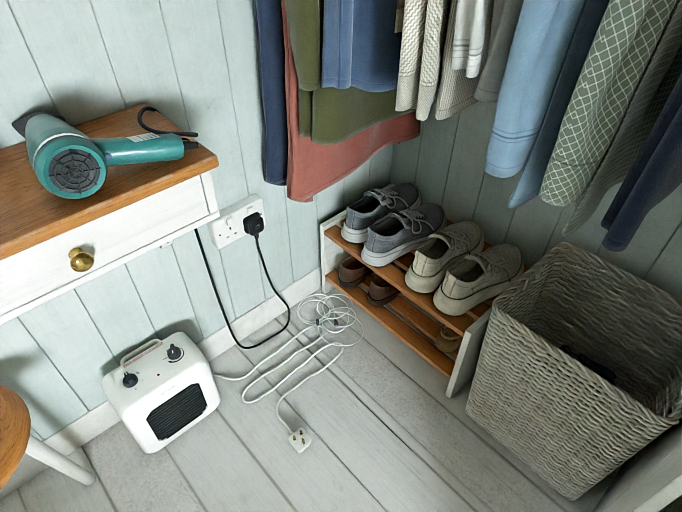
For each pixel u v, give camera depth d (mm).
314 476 1150
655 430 808
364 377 1350
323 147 1014
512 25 558
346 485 1134
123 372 1081
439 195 1422
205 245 1146
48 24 697
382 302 1408
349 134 910
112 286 1021
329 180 1090
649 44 429
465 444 1208
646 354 1083
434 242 1286
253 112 1037
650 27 420
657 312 1076
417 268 1172
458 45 560
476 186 1298
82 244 659
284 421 1236
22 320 918
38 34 695
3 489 1099
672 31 460
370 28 746
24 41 690
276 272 1399
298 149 960
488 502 1107
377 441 1214
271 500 1109
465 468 1164
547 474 1115
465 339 1119
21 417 815
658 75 507
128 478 1145
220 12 868
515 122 540
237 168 1089
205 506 1100
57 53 724
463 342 1130
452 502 1107
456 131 1264
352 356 1402
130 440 1214
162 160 692
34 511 1091
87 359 1079
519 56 489
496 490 1127
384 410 1276
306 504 1103
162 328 1193
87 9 722
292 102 895
